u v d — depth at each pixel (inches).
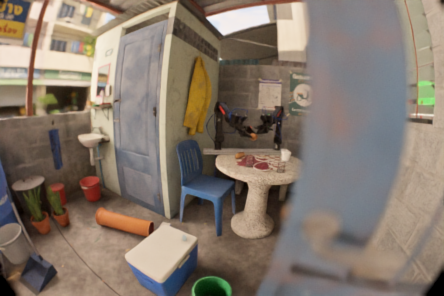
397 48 3.98
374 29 4.45
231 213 69.51
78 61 290.25
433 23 9.06
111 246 39.58
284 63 89.53
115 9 66.54
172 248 32.69
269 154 64.25
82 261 29.11
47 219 33.45
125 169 67.47
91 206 57.66
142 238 47.51
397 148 4.71
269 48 147.49
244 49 144.29
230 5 87.77
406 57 3.80
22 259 16.90
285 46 95.14
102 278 26.54
